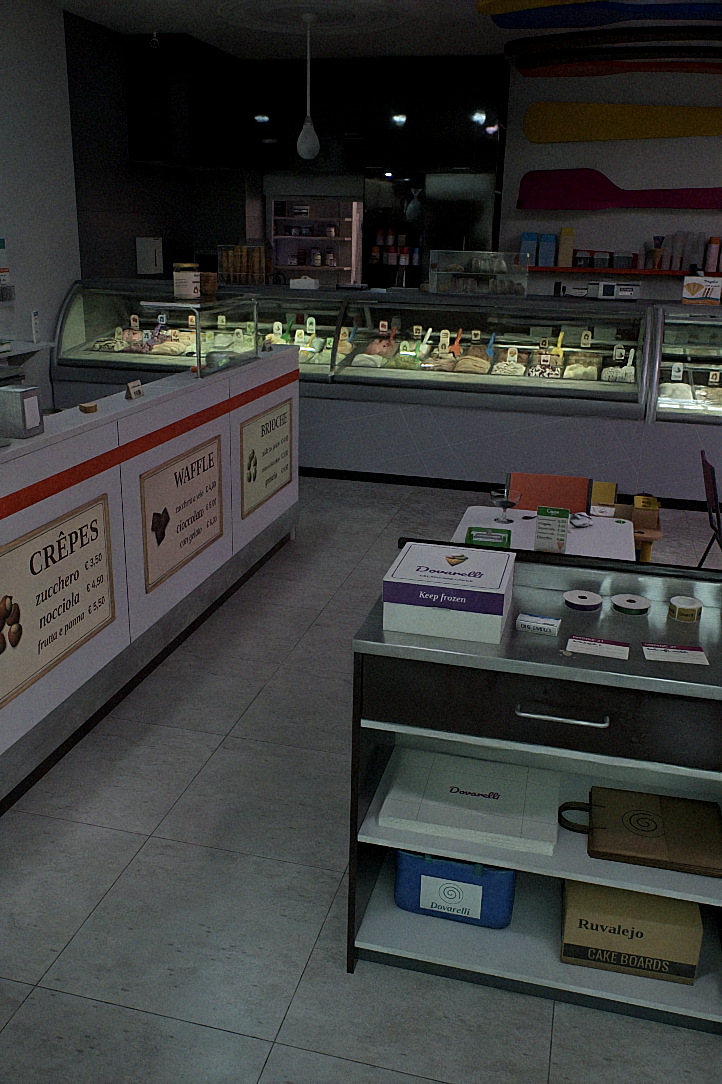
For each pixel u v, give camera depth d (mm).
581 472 6211
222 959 2319
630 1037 2122
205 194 8990
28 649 2819
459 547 2207
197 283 3985
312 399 6528
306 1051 2066
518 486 3837
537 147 8684
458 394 6252
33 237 6616
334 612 4414
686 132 8262
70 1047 2063
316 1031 2118
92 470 3080
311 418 6572
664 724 1886
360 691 2040
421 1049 2078
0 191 6210
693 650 1970
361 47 7848
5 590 2675
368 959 2320
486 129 8192
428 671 1983
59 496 2909
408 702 2018
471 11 6454
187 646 4025
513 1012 2182
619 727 1912
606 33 6468
